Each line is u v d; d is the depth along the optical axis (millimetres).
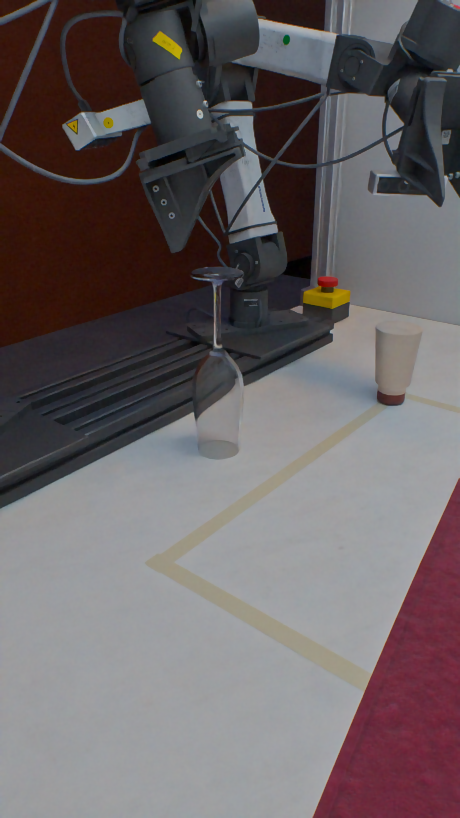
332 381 947
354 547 584
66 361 3186
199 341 984
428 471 708
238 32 574
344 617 503
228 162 589
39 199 3321
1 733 410
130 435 764
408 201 1179
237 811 363
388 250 1237
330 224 1257
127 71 3532
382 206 1215
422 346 1088
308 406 866
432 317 1226
